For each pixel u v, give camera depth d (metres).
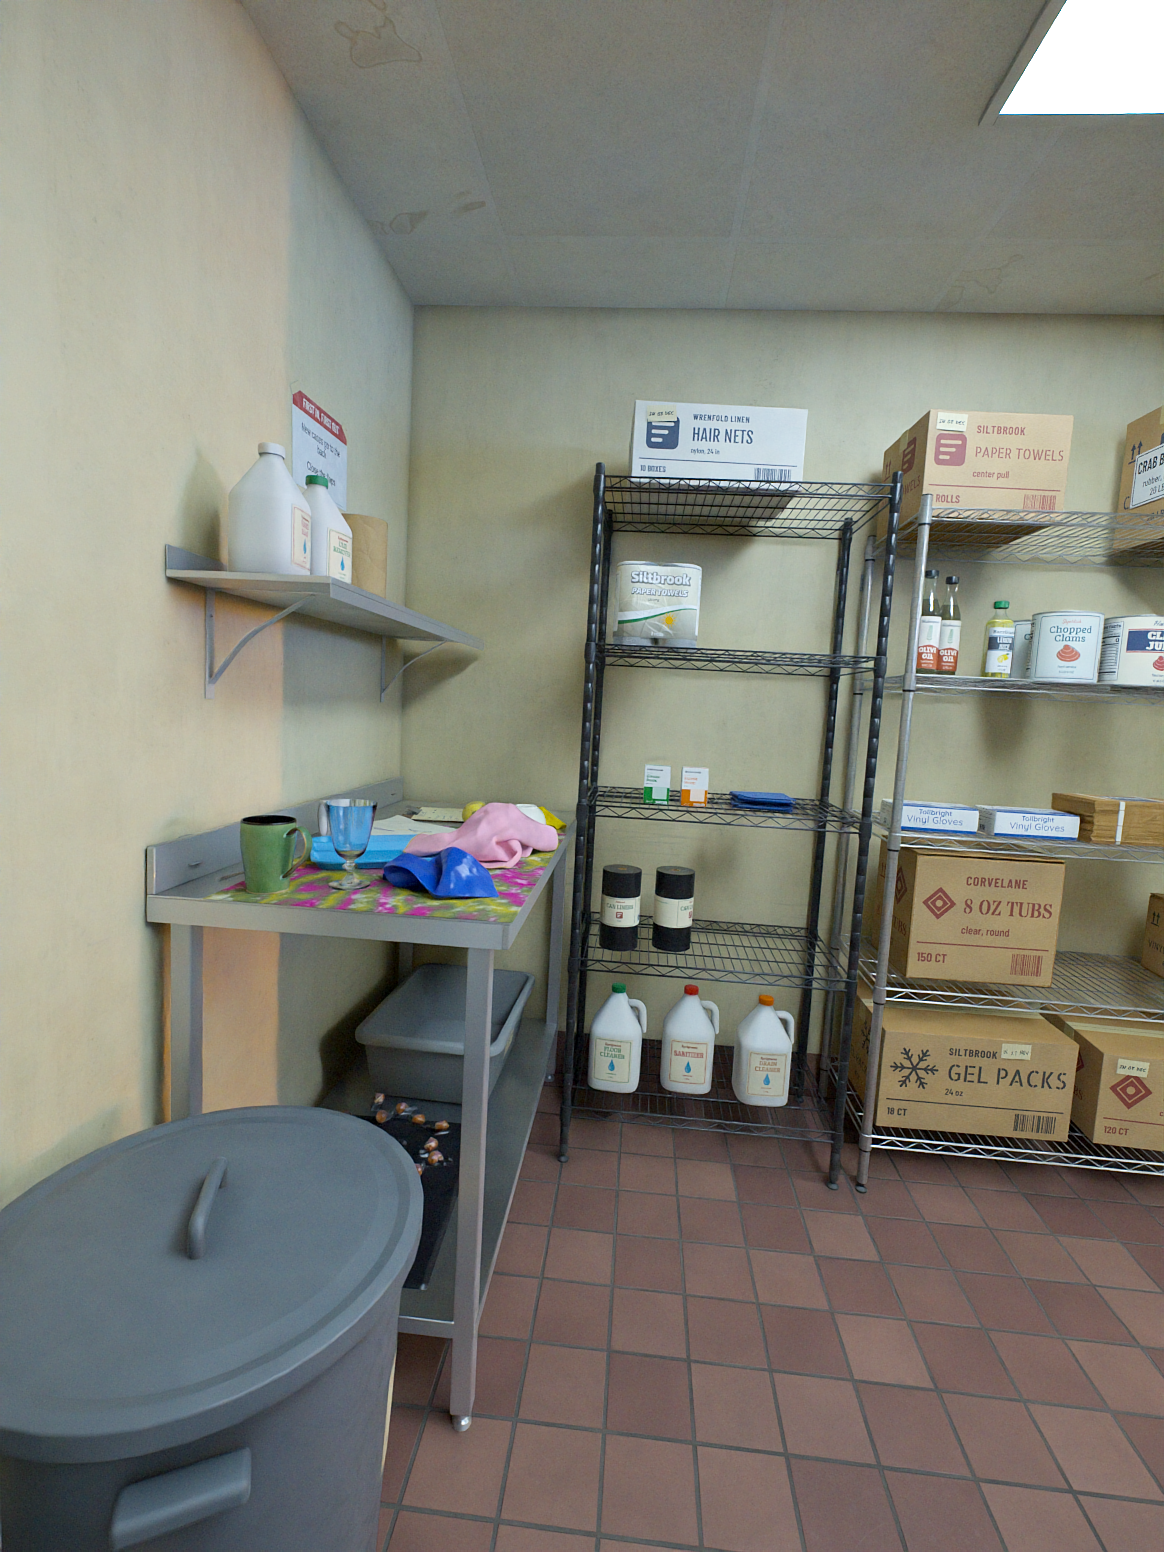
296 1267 0.804
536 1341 1.393
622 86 1.399
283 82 1.419
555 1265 1.584
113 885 1.090
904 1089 1.902
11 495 0.877
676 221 1.778
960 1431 1.261
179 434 1.176
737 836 2.289
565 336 2.195
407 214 1.806
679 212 1.745
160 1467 0.657
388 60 1.370
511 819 1.547
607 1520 1.094
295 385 1.532
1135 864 2.201
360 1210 0.899
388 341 2.035
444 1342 1.380
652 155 1.570
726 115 1.454
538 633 2.281
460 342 2.221
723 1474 1.169
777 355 2.152
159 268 1.107
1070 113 1.392
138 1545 0.663
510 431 2.233
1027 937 1.889
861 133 1.480
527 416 2.225
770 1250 1.663
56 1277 0.773
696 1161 1.976
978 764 2.211
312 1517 0.762
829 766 2.207
